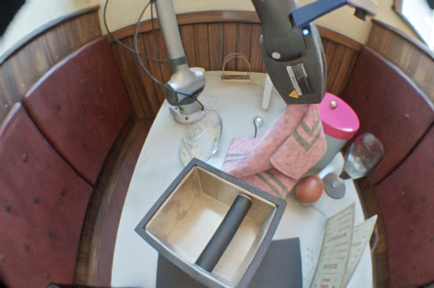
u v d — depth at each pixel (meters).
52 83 0.247
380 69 0.384
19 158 0.154
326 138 0.285
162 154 0.399
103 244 0.467
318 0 0.089
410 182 0.292
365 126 0.563
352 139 0.674
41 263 0.154
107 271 0.402
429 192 0.187
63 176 0.349
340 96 0.777
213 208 0.315
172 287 0.216
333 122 0.262
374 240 0.325
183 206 0.279
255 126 0.462
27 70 0.131
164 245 0.182
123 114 0.734
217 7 0.462
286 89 0.208
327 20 0.436
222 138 0.432
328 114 0.277
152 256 0.251
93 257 0.448
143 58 0.634
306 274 0.228
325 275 0.188
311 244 0.265
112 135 0.654
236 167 0.313
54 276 0.184
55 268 0.206
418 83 0.213
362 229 0.207
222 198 0.301
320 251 0.251
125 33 0.488
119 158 0.774
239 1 0.436
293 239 0.272
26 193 0.175
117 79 0.625
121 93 0.685
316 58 0.148
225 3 0.446
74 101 0.376
